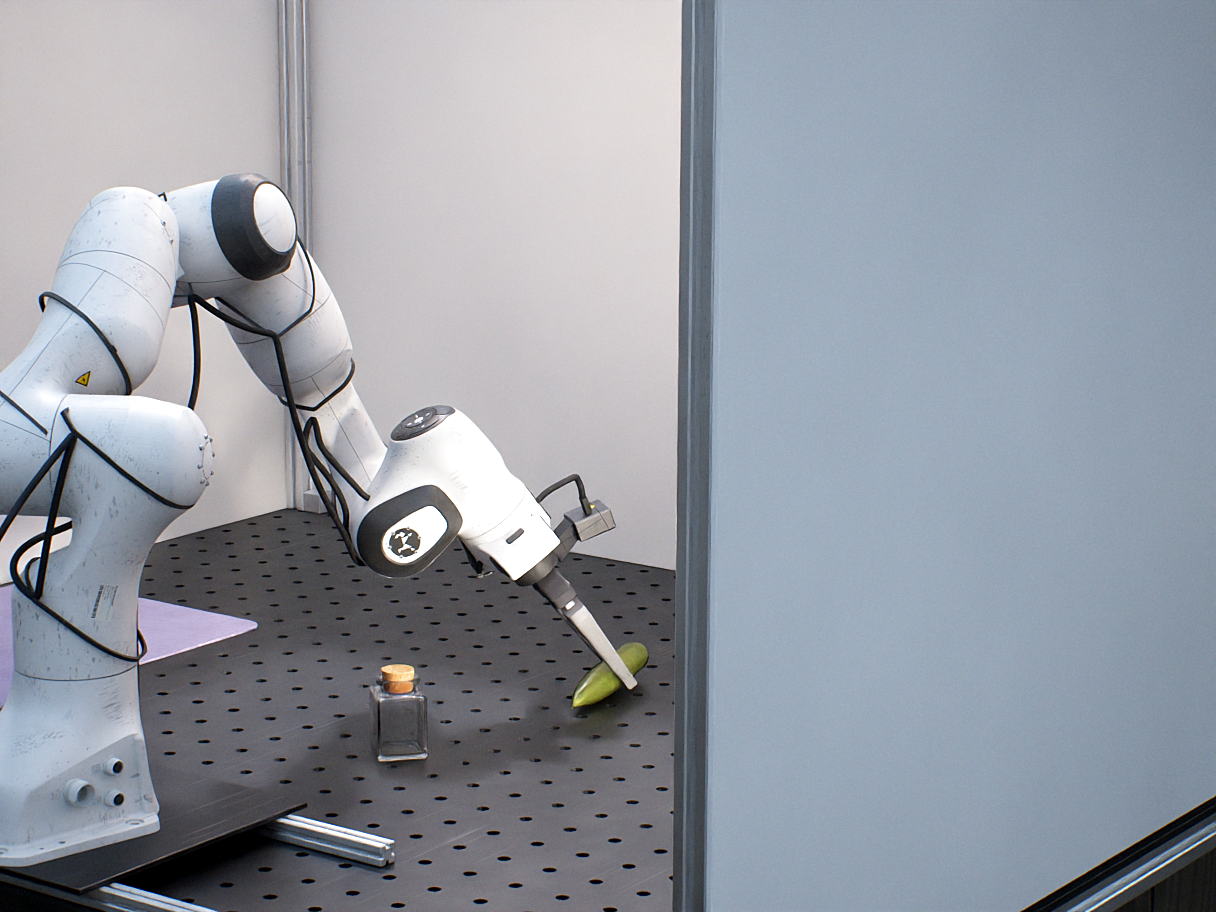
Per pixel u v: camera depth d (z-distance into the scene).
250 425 4.061
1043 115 2.486
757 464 2.197
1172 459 2.770
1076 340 2.584
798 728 2.290
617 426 3.827
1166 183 2.689
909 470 2.378
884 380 2.329
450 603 3.649
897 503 2.369
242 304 3.027
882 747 2.398
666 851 2.785
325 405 3.191
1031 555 2.566
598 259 3.802
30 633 2.720
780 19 2.148
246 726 3.155
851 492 2.310
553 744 3.100
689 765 2.218
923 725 2.448
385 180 3.982
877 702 2.383
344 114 4.005
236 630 3.513
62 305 2.776
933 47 2.327
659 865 2.745
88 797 2.707
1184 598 2.829
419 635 3.507
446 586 3.729
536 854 2.773
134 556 2.718
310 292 3.046
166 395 3.923
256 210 2.903
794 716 2.283
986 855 2.567
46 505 2.702
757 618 2.223
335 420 3.204
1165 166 2.683
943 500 2.429
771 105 2.153
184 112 3.886
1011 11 2.420
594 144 3.777
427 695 3.269
